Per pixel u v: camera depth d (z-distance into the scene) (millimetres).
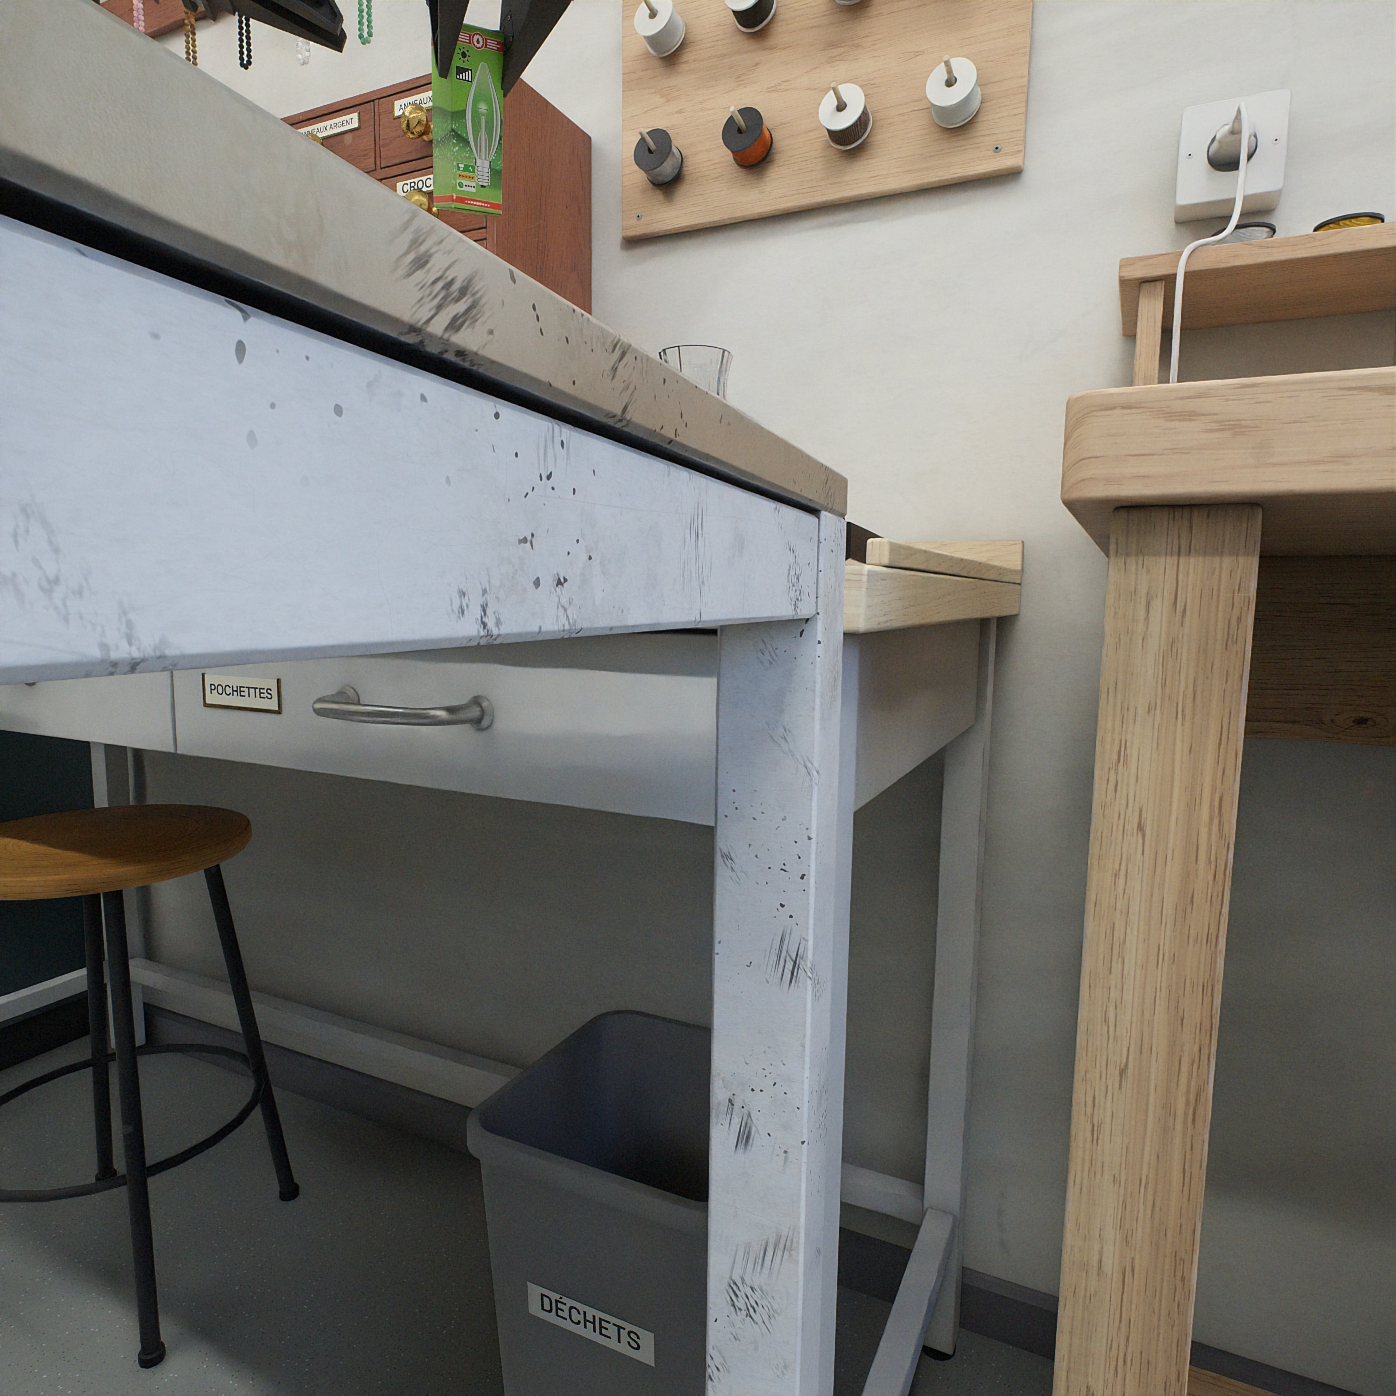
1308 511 400
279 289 89
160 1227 1206
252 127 83
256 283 87
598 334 148
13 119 64
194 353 81
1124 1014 407
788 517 272
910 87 935
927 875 1031
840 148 957
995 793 989
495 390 132
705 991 1173
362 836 1413
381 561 105
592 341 147
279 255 87
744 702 326
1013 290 929
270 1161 1348
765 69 998
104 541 74
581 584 152
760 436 235
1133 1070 408
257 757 645
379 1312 1069
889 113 947
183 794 1593
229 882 1563
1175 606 381
